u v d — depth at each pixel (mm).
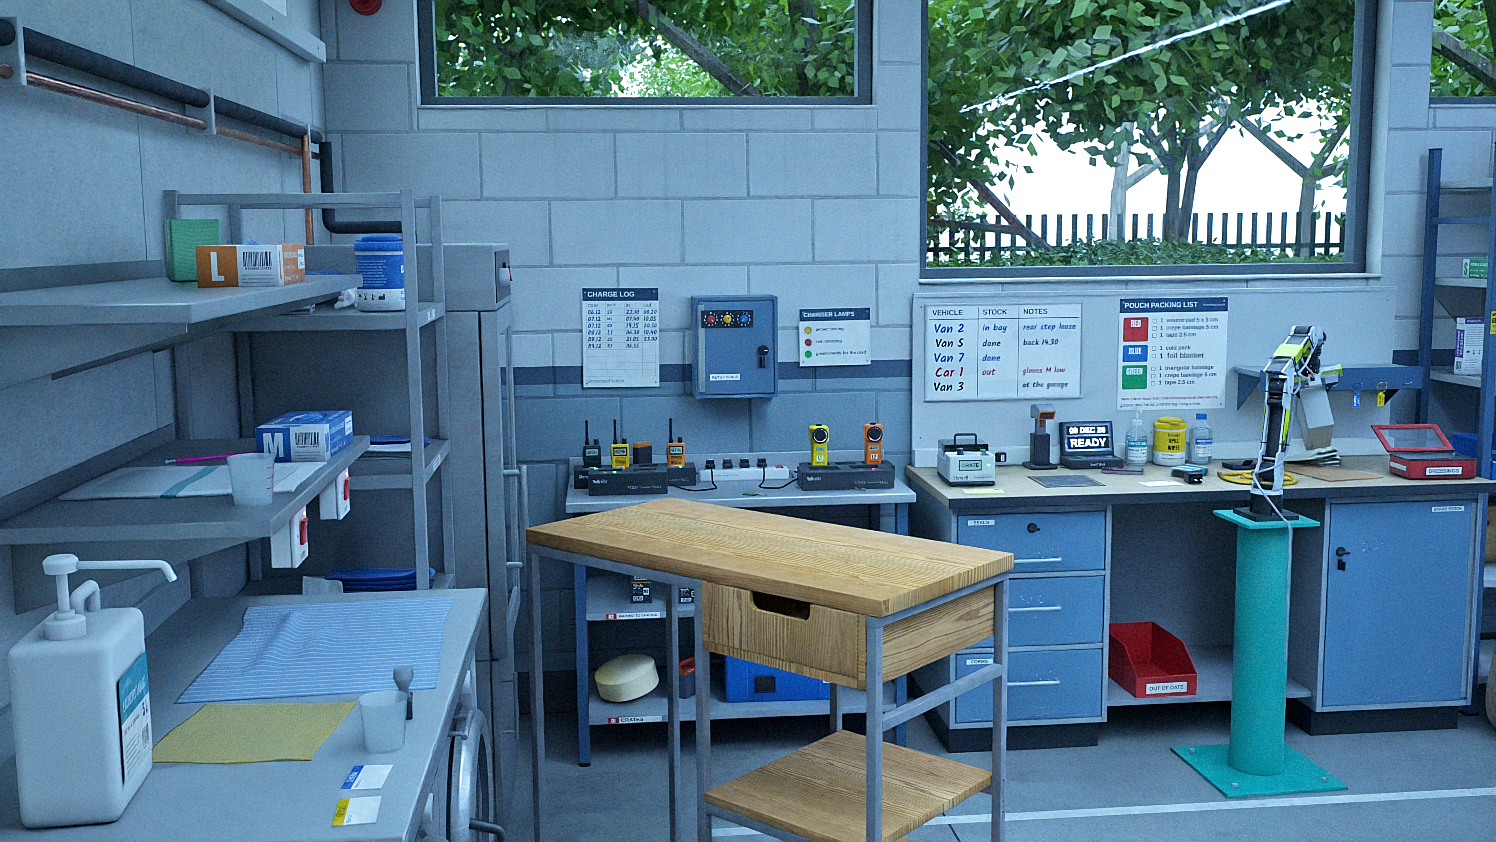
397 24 4542
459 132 4608
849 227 4780
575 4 10406
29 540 1996
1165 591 5031
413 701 2205
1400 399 5066
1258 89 10977
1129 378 4908
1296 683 4644
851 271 4800
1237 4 9452
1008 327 4835
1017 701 4426
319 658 2478
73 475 2310
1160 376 4918
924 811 2894
